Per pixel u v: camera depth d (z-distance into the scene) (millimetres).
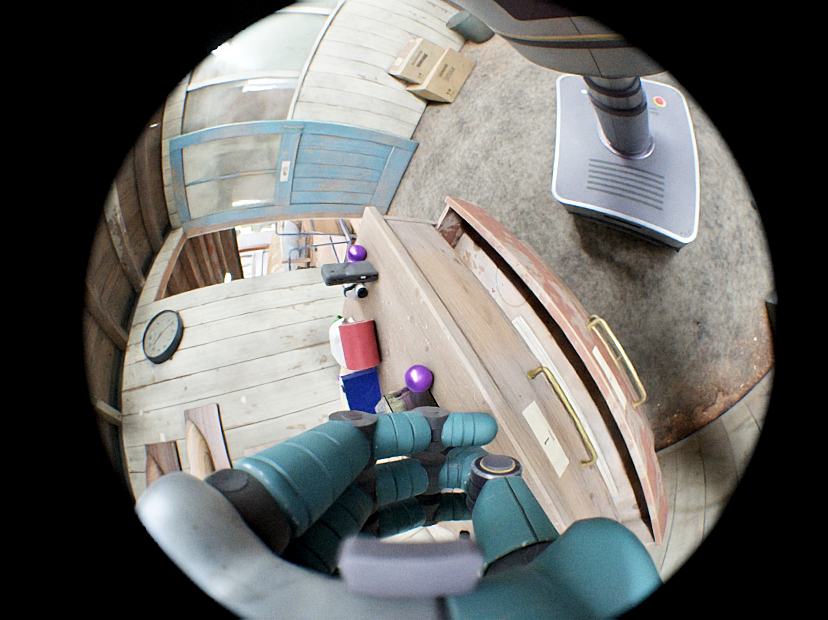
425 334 318
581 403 390
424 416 125
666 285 459
